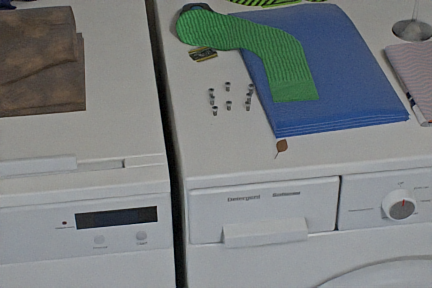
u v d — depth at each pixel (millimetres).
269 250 1345
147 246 1300
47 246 1274
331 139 1295
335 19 1507
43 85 1391
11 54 1443
